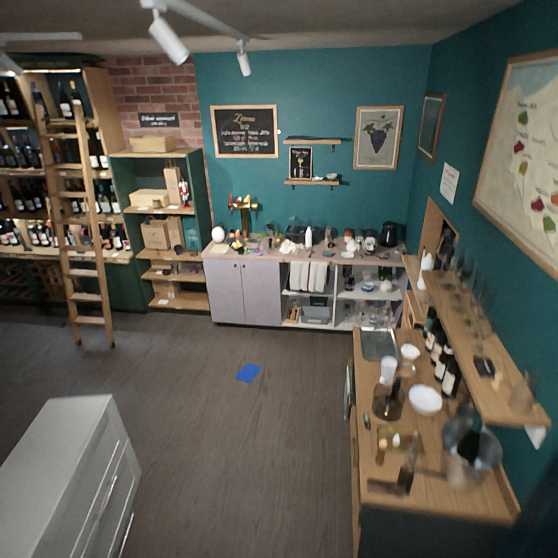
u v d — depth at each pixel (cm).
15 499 144.3
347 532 196.1
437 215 257.5
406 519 131.0
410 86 280.1
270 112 303.6
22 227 366.5
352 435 233.0
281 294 338.8
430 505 125.8
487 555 134.9
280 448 242.6
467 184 180.1
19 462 158.3
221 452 240.7
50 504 142.0
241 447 243.8
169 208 333.3
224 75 294.9
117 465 195.0
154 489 219.2
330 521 201.2
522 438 119.0
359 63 277.2
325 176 325.4
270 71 288.7
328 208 340.3
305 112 300.5
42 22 158.2
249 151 322.8
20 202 353.2
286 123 307.1
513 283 129.5
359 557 150.5
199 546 191.7
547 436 106.0
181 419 265.5
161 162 339.5
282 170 328.2
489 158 153.3
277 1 123.9
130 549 191.5
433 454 143.1
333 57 277.6
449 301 162.5
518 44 135.6
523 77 128.6
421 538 136.0
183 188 323.4
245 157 325.0
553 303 105.8
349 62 277.8
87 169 292.7
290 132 310.4
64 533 146.8
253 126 311.4
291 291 334.2
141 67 300.3
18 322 381.8
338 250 322.7
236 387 293.3
